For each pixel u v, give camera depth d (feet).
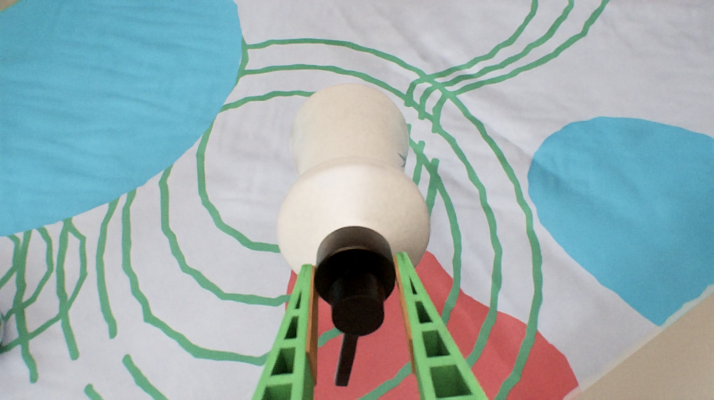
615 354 1.333
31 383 1.329
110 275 1.442
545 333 1.357
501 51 1.729
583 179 1.534
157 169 1.574
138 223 1.504
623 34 1.748
